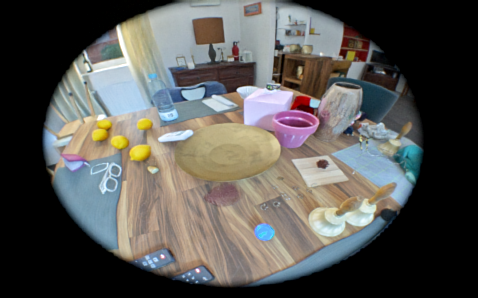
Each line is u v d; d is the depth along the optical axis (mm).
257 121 656
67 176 482
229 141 605
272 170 480
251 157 520
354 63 2959
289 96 609
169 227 344
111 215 364
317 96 1810
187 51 1789
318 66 1492
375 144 552
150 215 370
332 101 455
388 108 1421
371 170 450
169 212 377
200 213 374
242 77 1898
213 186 441
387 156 494
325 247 283
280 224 340
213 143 596
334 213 293
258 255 286
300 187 422
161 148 599
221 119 771
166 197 415
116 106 1837
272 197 402
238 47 1849
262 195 409
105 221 349
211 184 447
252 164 486
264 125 656
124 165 527
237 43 1930
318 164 454
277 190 419
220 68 1706
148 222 354
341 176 435
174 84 1989
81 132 747
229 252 294
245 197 407
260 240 313
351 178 433
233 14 1641
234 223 349
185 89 1124
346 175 444
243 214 367
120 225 345
